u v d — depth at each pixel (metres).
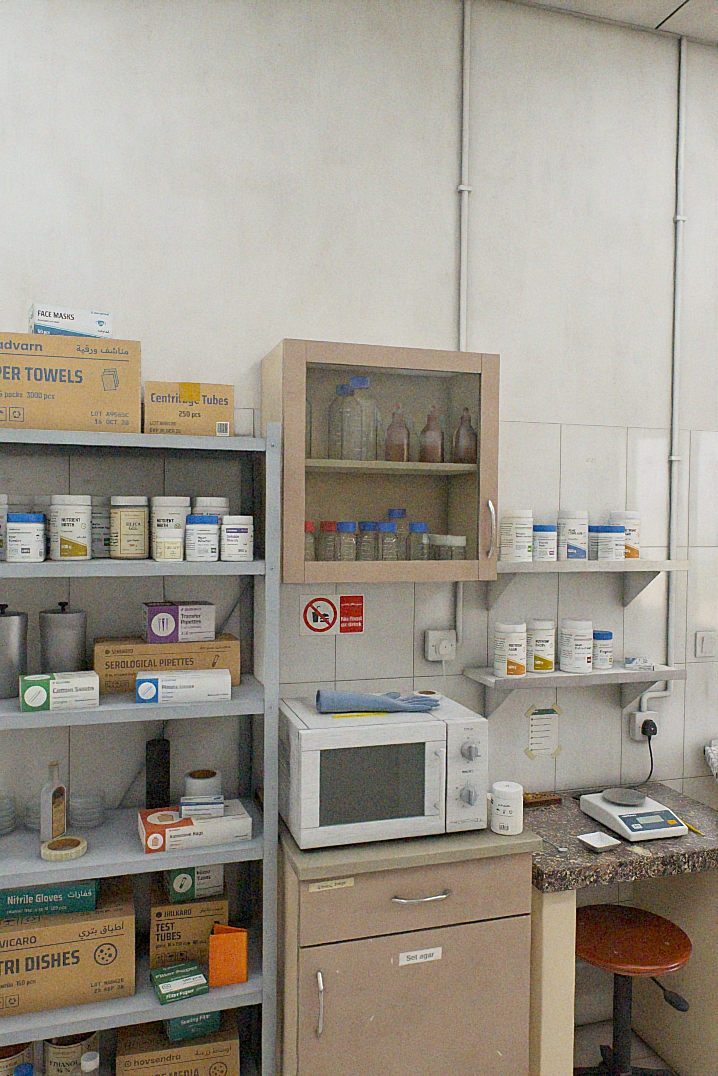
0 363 1.893
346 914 1.924
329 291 2.421
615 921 2.447
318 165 2.400
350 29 2.416
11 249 2.164
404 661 2.526
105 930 1.979
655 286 2.751
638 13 2.616
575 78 2.639
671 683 2.792
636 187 2.718
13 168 2.160
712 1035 2.369
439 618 2.556
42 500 2.079
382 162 2.457
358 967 1.937
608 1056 2.479
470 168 2.542
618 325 2.714
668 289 2.767
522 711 2.651
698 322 2.806
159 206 2.272
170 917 2.125
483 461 2.232
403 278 2.488
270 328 2.373
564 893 2.163
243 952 2.063
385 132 2.457
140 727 2.298
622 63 2.689
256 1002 2.028
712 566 2.853
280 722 2.144
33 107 2.170
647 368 2.751
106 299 2.238
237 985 2.054
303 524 2.089
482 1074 2.042
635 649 2.771
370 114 2.442
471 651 2.592
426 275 2.509
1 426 1.898
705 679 2.859
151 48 2.253
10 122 2.154
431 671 2.553
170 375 2.294
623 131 2.697
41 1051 2.246
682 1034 2.493
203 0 2.290
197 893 2.164
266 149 2.354
